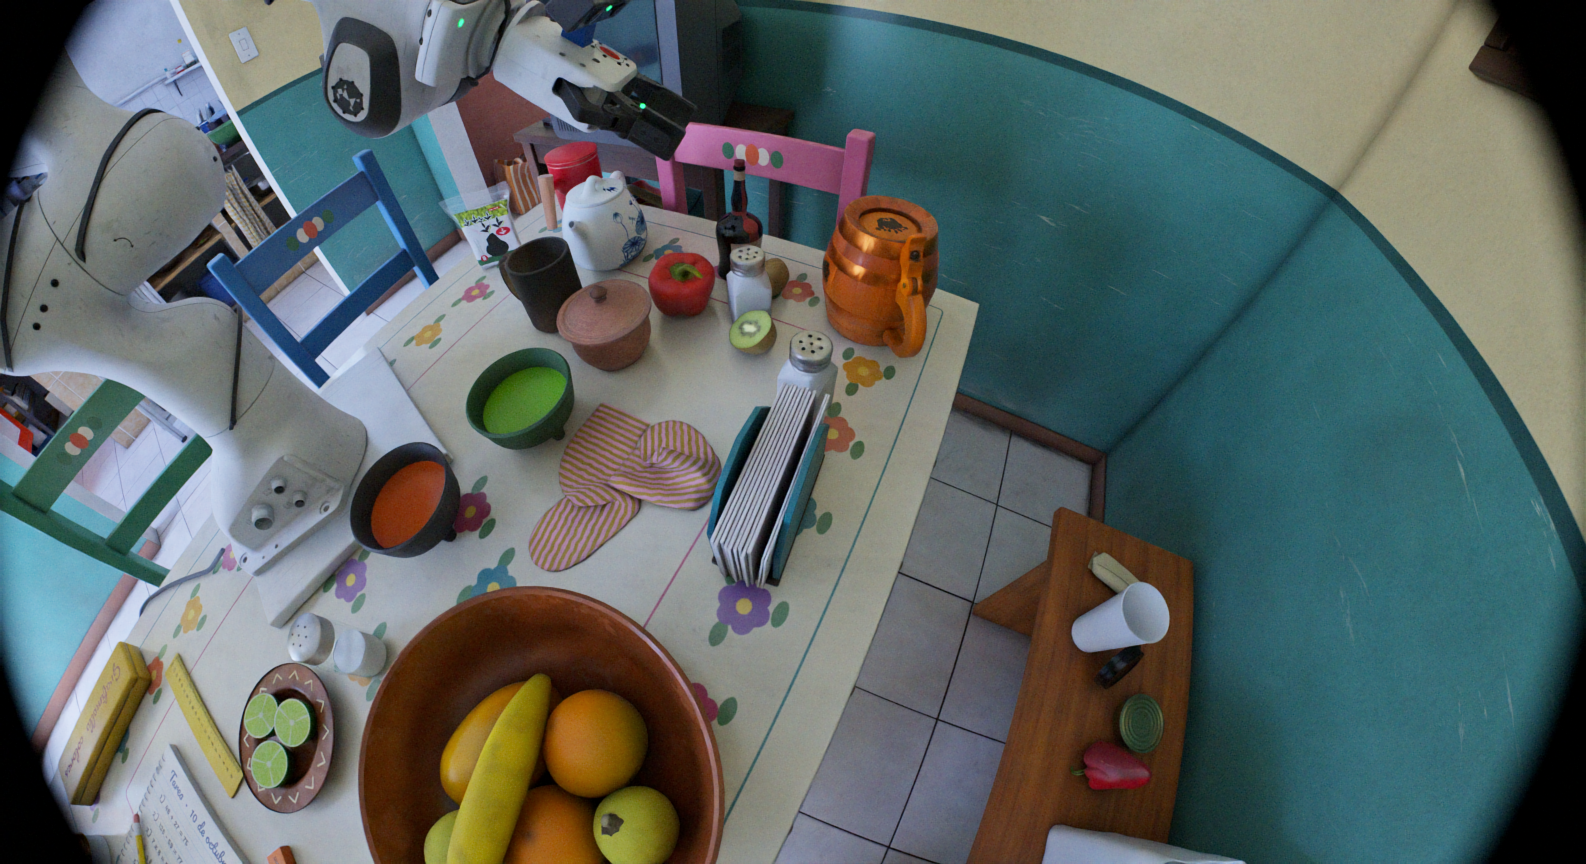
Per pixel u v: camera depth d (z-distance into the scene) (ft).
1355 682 0.981
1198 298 2.708
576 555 1.244
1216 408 2.649
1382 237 1.295
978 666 3.314
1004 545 3.932
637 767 0.818
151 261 0.525
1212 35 1.526
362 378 1.535
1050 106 2.333
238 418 0.857
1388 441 1.171
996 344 3.993
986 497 4.212
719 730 1.012
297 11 2.630
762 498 1.076
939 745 2.964
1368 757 0.778
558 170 1.984
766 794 0.927
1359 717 0.895
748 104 3.149
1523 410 0.546
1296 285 1.993
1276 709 1.307
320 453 1.134
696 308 1.752
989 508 4.146
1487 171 0.636
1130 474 3.655
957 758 2.903
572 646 1.013
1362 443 1.322
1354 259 1.501
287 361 4.899
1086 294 3.198
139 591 2.643
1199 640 2.032
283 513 1.072
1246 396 2.335
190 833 0.509
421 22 0.707
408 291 5.767
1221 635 1.876
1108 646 1.829
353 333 5.235
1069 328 3.498
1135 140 2.213
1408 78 0.962
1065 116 2.334
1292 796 1.000
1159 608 1.729
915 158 3.041
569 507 1.329
